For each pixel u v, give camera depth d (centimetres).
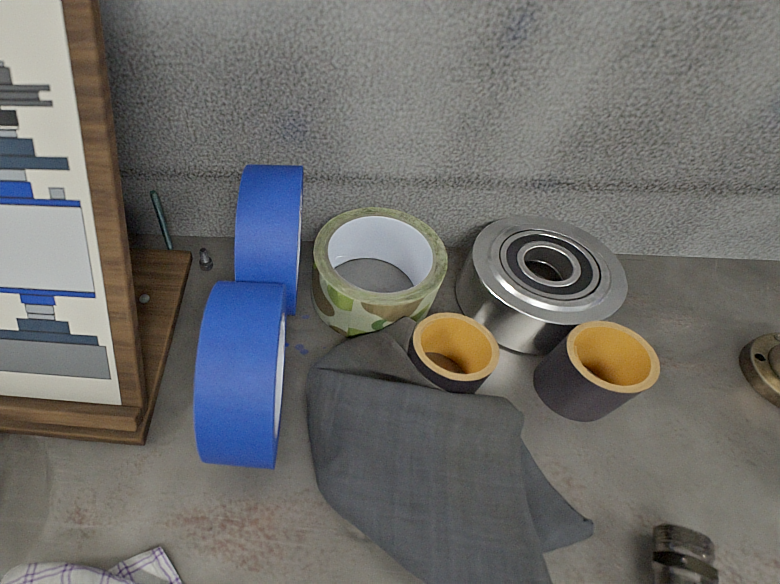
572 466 30.2
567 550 27.4
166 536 29.1
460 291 37.6
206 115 33.8
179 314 39.3
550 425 31.9
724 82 28.0
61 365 30.6
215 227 43.5
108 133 24.0
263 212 30.0
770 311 36.3
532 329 32.7
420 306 33.5
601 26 26.3
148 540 29.0
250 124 34.0
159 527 29.4
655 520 28.1
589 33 26.6
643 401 32.6
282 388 33.7
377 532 26.4
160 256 41.8
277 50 29.3
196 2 27.5
